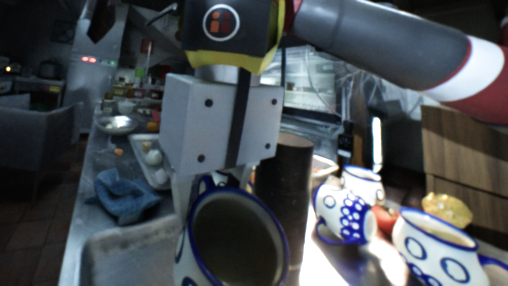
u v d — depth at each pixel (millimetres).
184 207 133
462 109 157
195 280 94
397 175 1945
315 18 218
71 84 2274
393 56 173
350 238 242
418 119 1969
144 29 4222
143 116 1164
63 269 187
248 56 113
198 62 143
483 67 134
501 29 177
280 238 110
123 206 289
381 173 1872
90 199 318
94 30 1185
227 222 163
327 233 281
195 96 118
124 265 205
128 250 227
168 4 3349
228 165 128
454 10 1808
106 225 267
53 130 1227
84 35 2419
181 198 132
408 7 1904
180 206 132
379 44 178
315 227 283
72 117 1537
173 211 324
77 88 2303
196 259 94
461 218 266
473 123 468
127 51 3510
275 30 143
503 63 129
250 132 139
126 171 455
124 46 4197
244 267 137
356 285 192
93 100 2381
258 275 128
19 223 907
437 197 301
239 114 131
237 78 133
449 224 206
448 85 151
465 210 271
